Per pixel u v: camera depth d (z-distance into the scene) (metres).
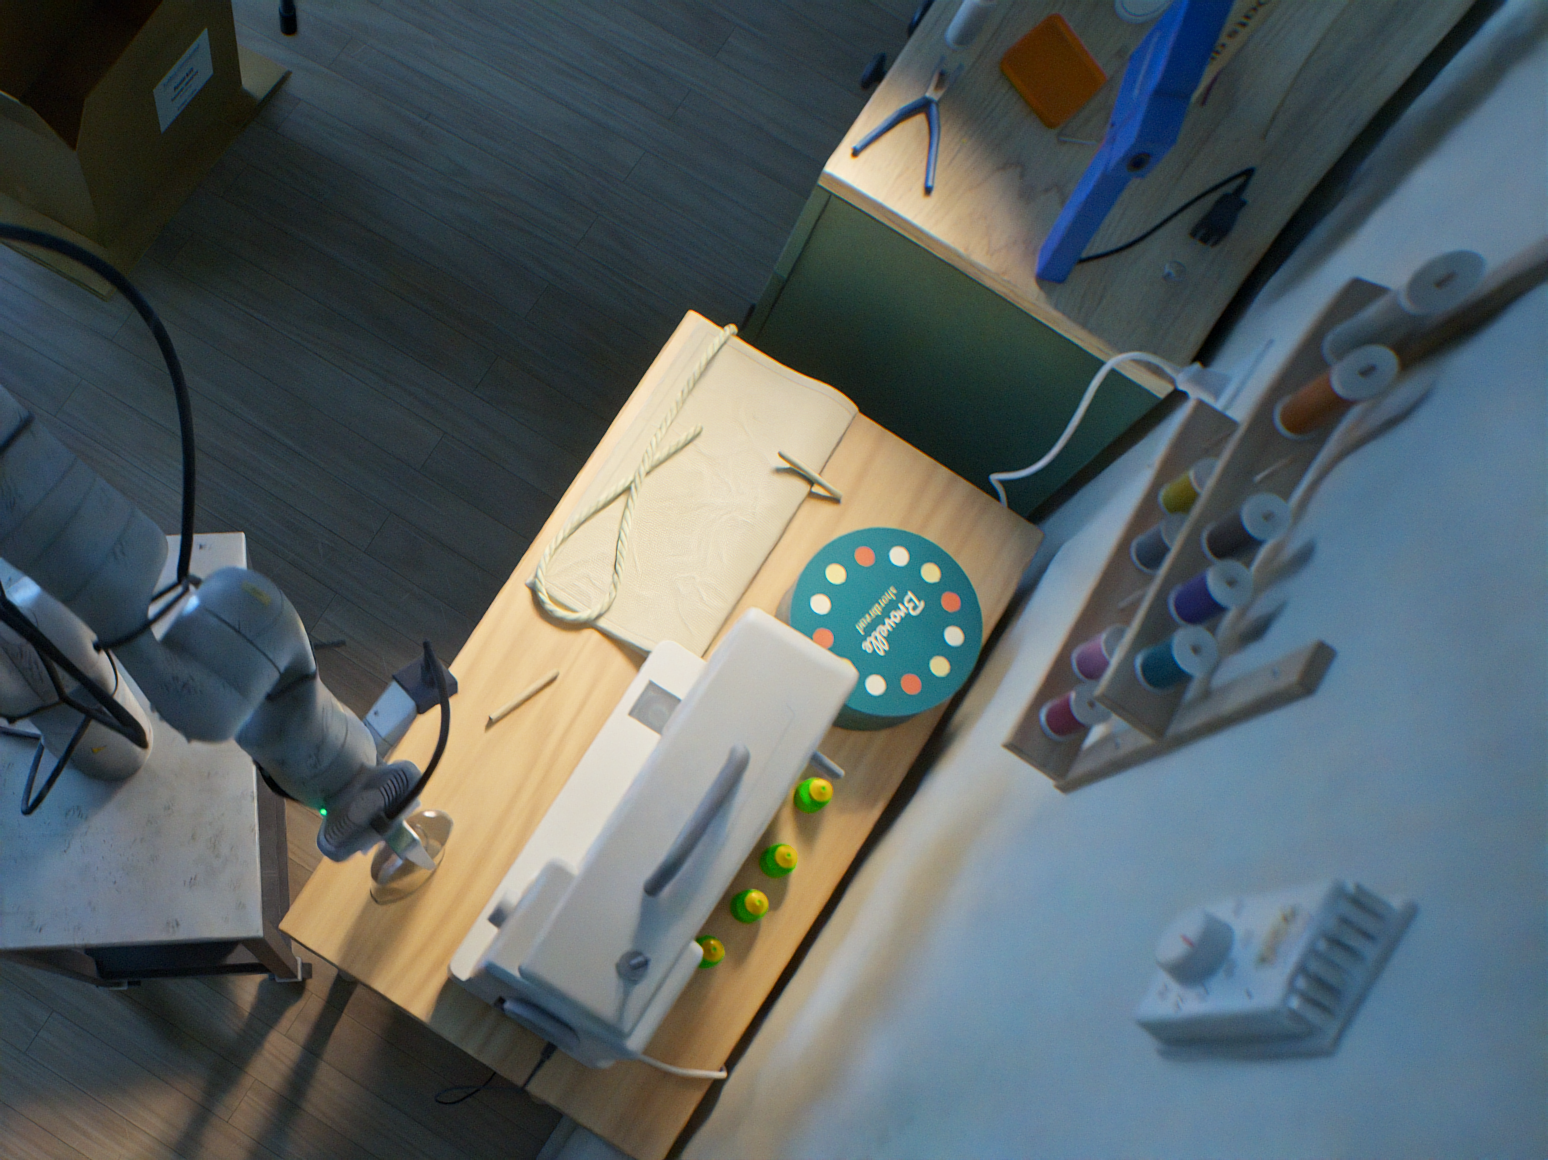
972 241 1.128
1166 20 1.004
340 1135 1.943
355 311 2.066
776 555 1.264
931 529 1.267
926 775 1.251
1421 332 0.755
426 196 2.086
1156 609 0.745
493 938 1.051
